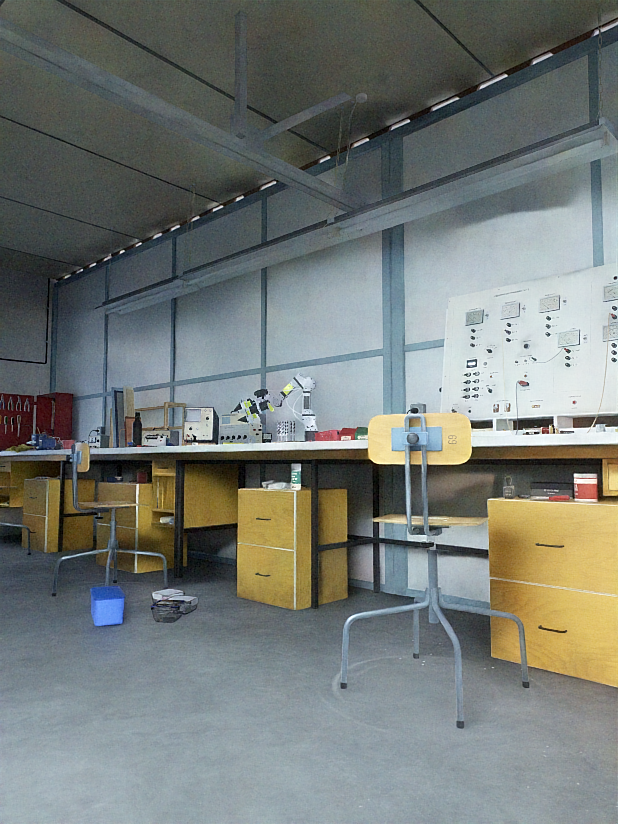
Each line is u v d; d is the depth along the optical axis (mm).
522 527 2442
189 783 1532
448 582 3491
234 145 2882
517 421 2921
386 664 2421
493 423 3095
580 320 2898
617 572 2196
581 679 2268
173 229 5768
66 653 2568
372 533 3879
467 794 1484
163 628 2944
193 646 2656
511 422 3216
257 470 4661
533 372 3007
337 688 2165
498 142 3430
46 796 1479
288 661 2455
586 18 3022
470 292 3496
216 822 1368
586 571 2268
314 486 3378
